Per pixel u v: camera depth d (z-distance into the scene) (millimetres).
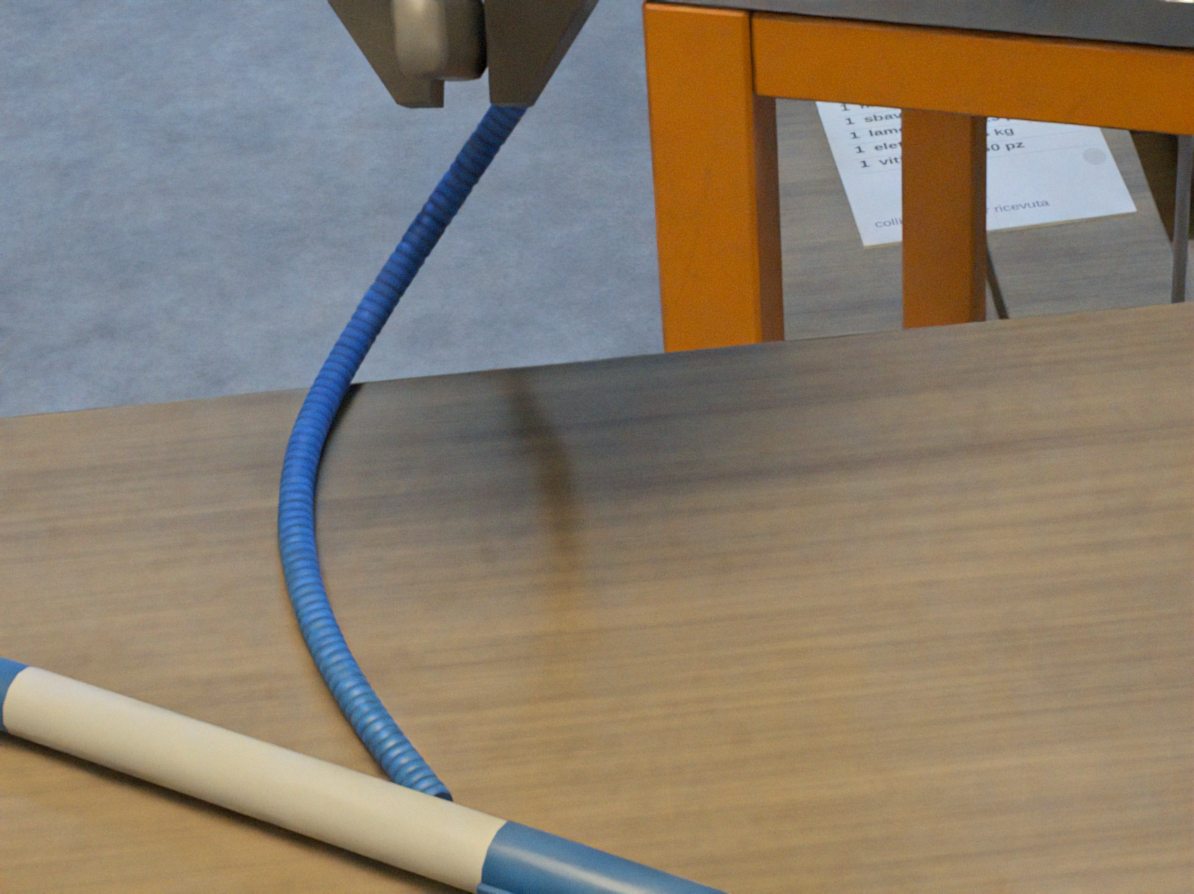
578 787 428
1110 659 440
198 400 496
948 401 485
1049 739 429
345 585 461
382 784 417
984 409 483
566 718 438
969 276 1381
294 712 442
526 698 441
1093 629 445
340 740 437
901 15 907
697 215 965
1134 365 488
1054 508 465
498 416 488
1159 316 497
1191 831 415
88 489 481
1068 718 432
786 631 448
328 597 460
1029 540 460
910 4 904
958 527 463
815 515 467
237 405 494
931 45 912
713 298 982
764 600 454
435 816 412
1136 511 463
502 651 449
